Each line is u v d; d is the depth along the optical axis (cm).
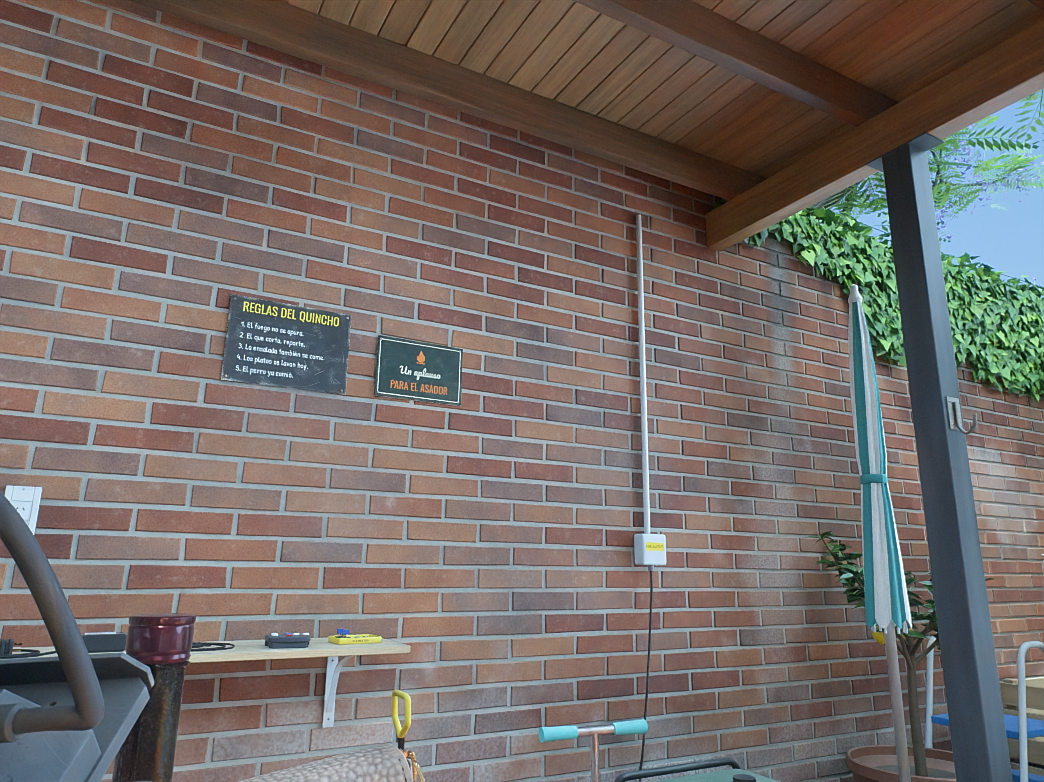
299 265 228.1
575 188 289.9
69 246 198.4
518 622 239.0
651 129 285.2
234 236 220.2
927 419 219.9
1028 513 399.5
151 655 38.7
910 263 231.6
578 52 243.2
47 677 24.0
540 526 251.0
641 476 276.0
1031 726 294.5
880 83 256.6
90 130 206.7
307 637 182.3
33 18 205.5
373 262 240.7
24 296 190.3
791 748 284.5
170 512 196.3
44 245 195.0
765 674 285.3
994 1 219.2
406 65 239.6
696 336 305.2
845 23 228.8
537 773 231.4
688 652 270.0
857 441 249.1
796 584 303.3
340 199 239.7
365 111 251.6
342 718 206.5
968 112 222.9
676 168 291.9
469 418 245.7
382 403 232.5
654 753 253.5
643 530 271.8
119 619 186.2
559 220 283.2
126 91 213.6
